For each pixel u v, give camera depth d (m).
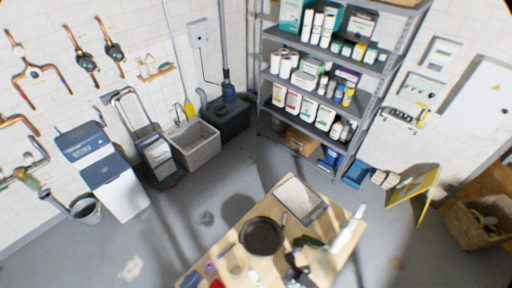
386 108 2.182
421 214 2.388
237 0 2.554
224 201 2.472
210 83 2.898
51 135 1.851
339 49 1.842
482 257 2.086
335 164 2.683
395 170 2.523
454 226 2.188
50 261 2.024
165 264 2.033
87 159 1.977
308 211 1.473
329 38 2.044
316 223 1.423
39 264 2.002
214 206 2.430
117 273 1.974
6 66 1.440
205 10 2.324
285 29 2.172
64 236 2.181
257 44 2.894
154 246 2.138
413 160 2.317
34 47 1.504
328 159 2.684
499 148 1.754
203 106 2.847
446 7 1.544
